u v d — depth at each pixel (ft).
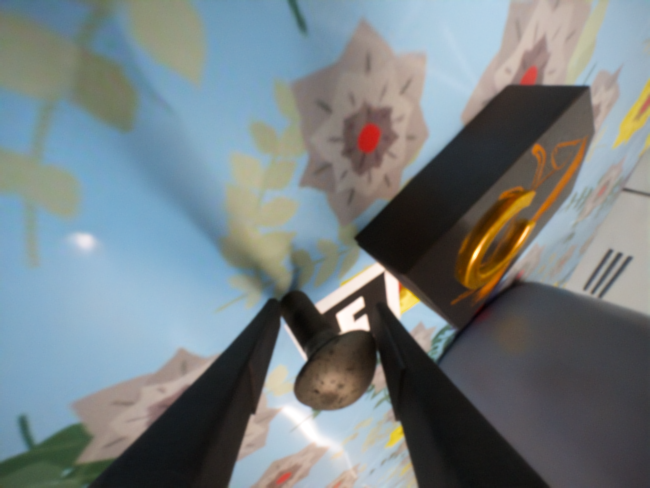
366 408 0.749
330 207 0.320
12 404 0.237
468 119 0.375
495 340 0.763
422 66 0.291
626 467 0.507
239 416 0.184
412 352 0.214
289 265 0.331
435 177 0.351
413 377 0.187
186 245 0.250
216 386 0.173
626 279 1.700
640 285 1.654
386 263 0.325
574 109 0.318
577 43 0.425
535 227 0.454
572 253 1.208
